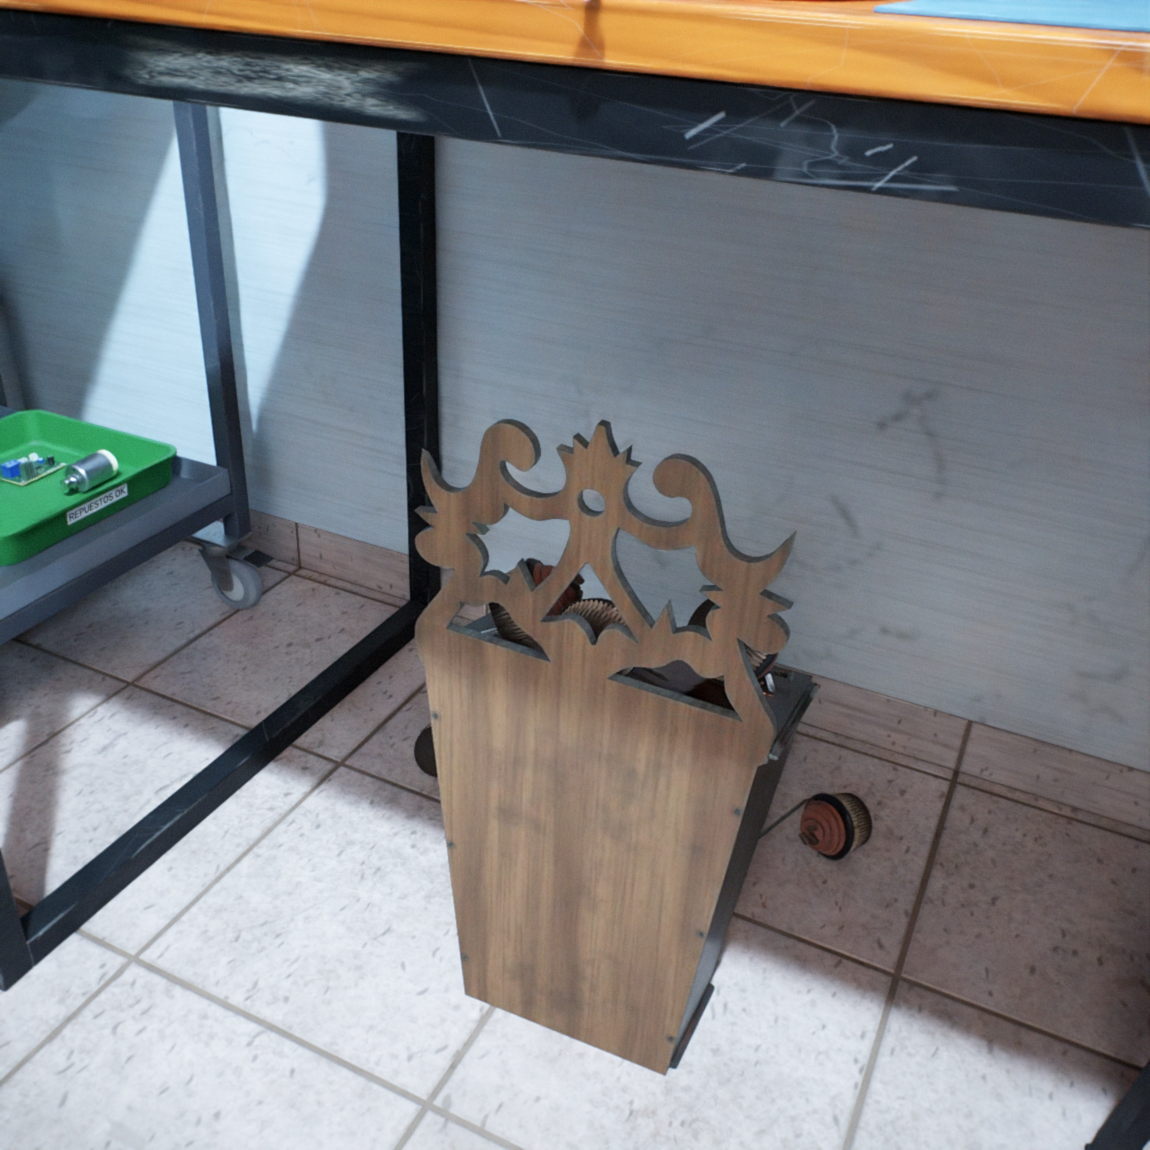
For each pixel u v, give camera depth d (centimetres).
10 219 153.5
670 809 77.3
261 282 139.0
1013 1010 97.2
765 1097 88.8
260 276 138.7
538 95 40.3
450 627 78.6
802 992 97.8
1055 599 112.0
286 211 132.8
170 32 46.0
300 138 127.6
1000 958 102.2
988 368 105.3
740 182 108.0
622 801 78.8
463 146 119.2
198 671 134.9
